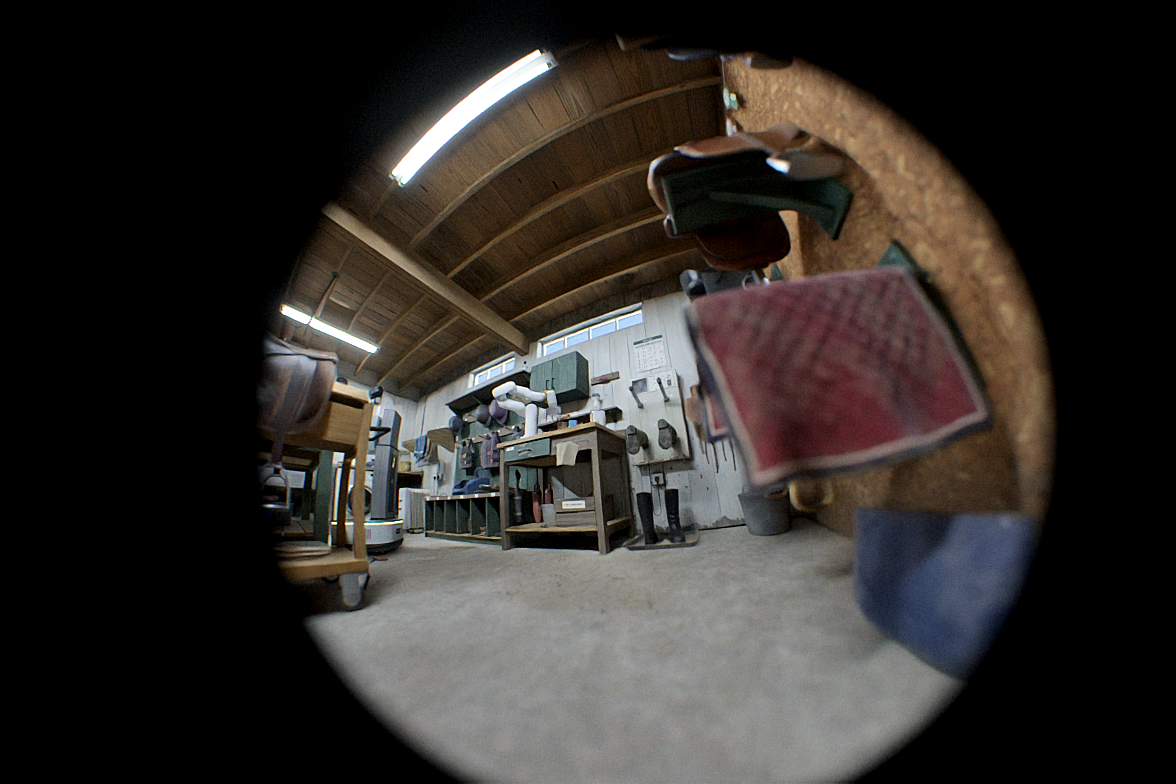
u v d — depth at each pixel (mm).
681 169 539
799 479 283
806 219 660
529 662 368
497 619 541
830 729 153
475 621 512
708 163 520
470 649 379
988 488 249
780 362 333
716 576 791
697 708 248
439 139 591
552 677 329
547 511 1623
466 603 620
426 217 1101
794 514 1504
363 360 2106
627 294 2369
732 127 735
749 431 312
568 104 726
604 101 747
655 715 243
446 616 510
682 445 1735
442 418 2930
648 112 840
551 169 1104
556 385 2052
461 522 1890
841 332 308
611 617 576
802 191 577
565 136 913
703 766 149
